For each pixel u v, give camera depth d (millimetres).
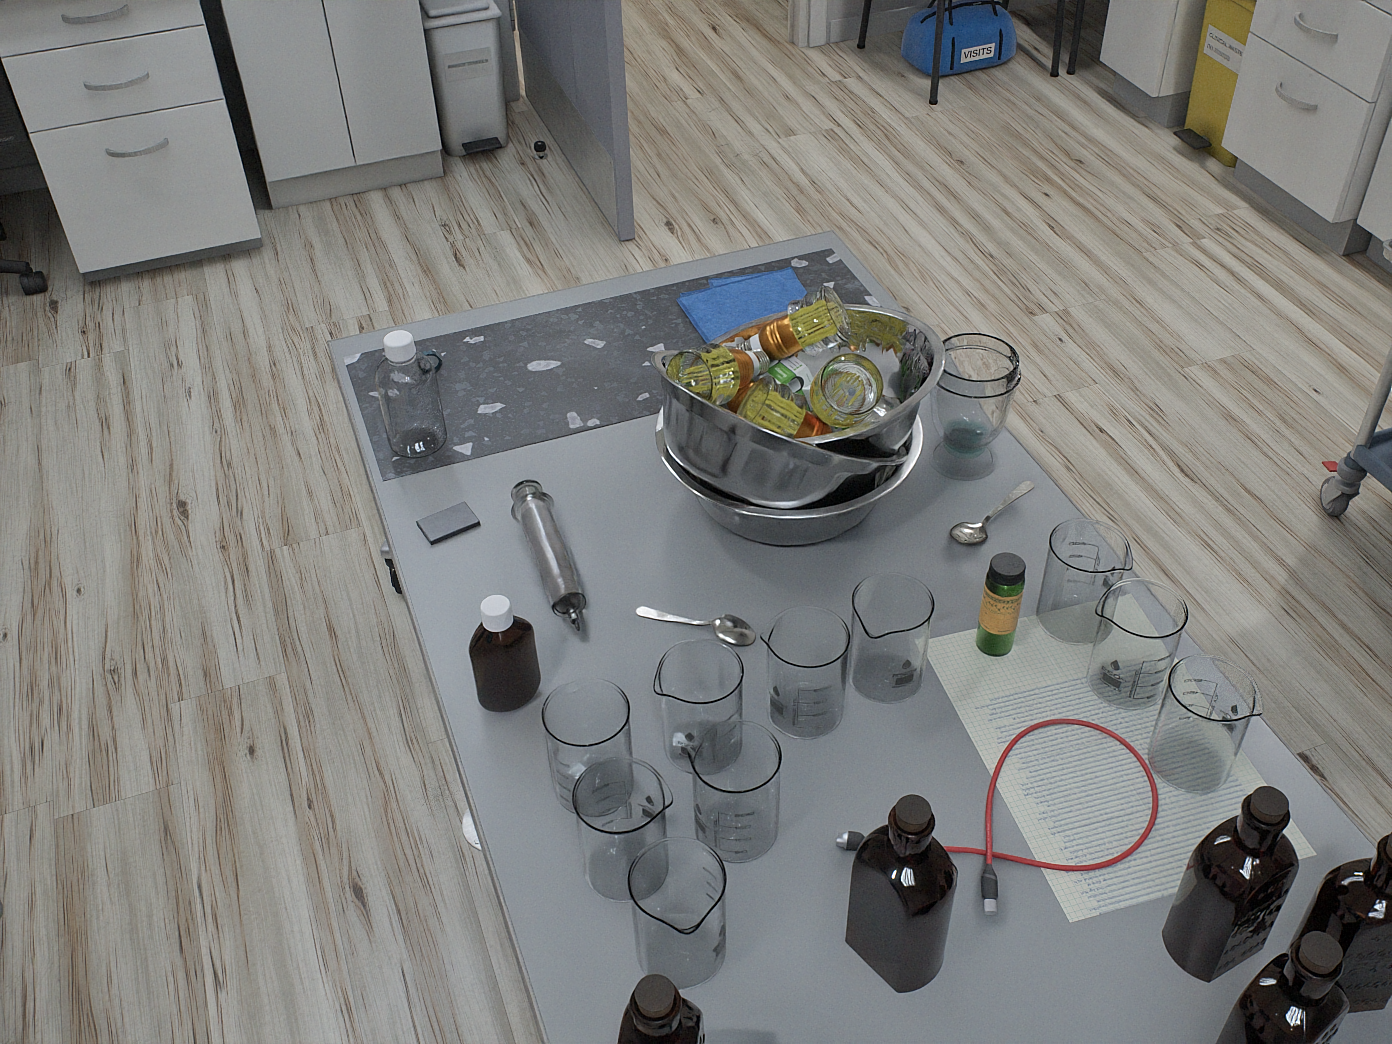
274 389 2975
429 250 3388
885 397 1388
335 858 2088
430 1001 1911
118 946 1983
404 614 2467
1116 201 3501
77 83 2961
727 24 4370
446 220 3494
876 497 1269
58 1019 1901
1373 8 2932
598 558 1335
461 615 1282
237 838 2118
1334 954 820
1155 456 2752
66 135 3020
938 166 3654
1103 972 1002
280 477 2756
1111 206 3483
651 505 1391
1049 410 2869
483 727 1183
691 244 3385
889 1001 988
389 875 2064
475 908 2019
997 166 3648
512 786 1136
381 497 1408
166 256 3343
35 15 2849
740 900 1052
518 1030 1877
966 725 1174
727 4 4490
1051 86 3998
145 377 3018
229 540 2621
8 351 3102
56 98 2965
